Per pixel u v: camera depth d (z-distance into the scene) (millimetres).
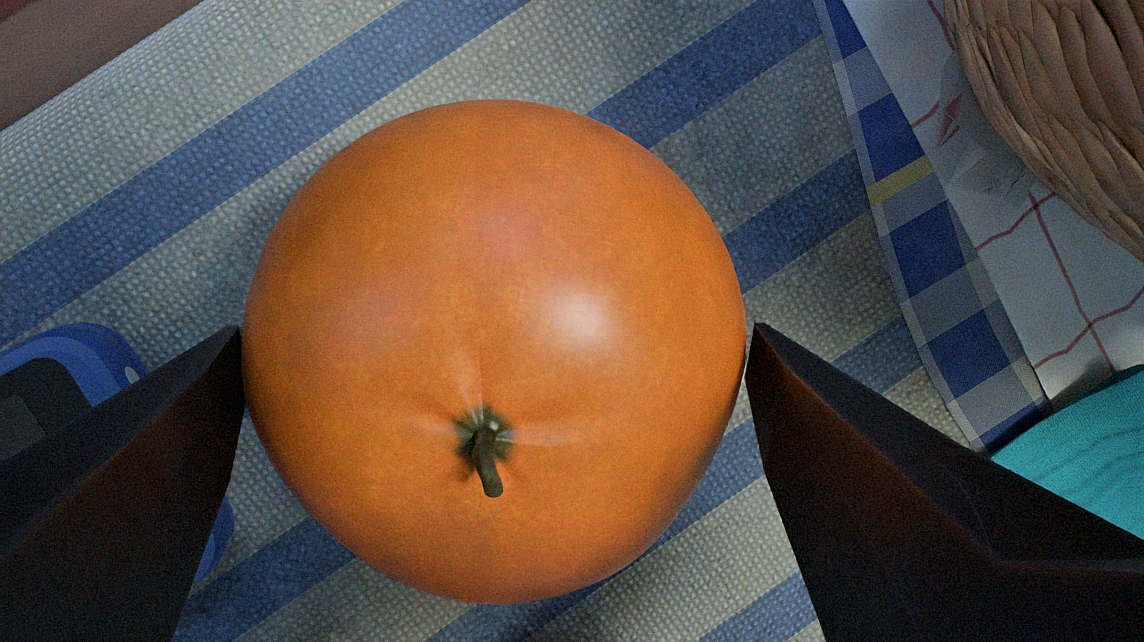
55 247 156
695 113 168
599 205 106
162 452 99
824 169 174
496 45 161
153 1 220
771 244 174
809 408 107
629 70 165
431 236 102
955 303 181
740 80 169
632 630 182
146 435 95
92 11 218
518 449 105
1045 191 178
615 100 166
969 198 177
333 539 171
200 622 169
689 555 182
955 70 170
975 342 183
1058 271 182
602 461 107
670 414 109
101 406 98
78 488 83
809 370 112
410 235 103
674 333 107
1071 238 182
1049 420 182
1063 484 183
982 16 128
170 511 102
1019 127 133
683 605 183
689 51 166
